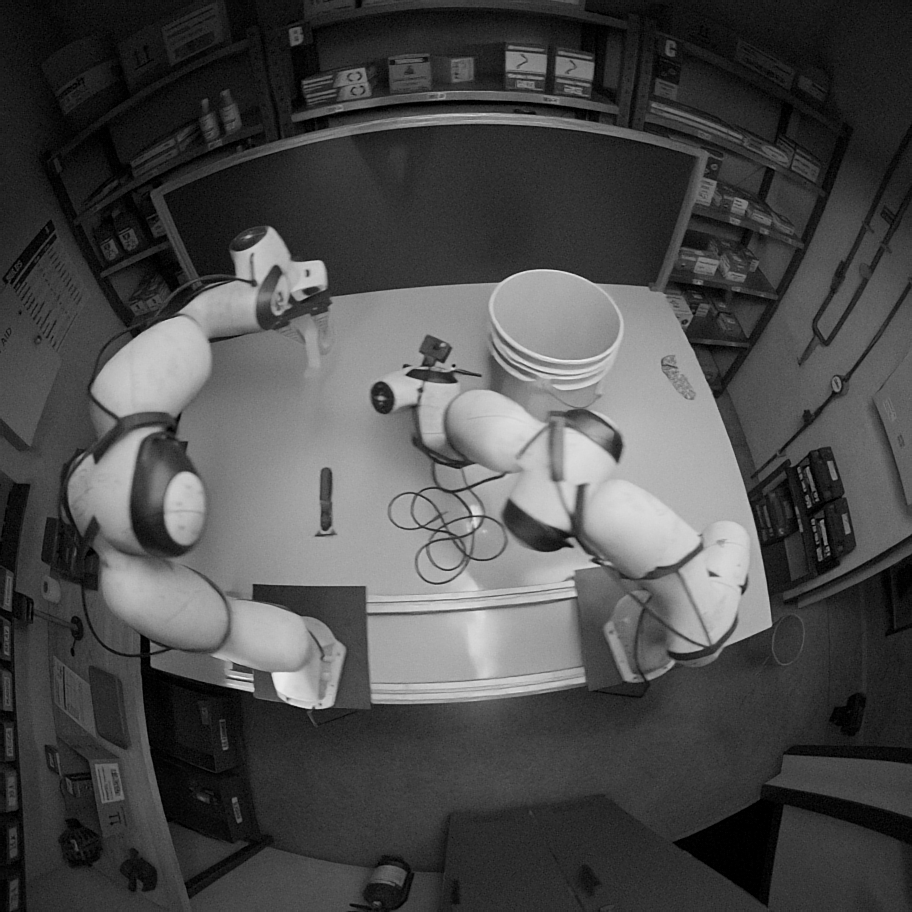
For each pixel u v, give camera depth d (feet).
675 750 4.413
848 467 3.958
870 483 3.410
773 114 2.892
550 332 3.762
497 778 4.487
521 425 1.900
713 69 2.627
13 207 1.566
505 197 3.729
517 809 3.930
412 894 2.747
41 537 2.851
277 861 3.070
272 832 3.717
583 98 2.814
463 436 2.073
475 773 4.541
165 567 1.187
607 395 3.995
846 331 3.680
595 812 3.313
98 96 1.564
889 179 1.571
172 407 1.215
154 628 1.071
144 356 1.078
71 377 3.628
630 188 3.535
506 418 1.904
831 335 3.902
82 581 1.006
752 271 5.043
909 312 2.162
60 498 0.796
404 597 3.016
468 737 4.833
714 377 6.970
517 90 2.817
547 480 1.848
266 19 2.116
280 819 3.902
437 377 2.822
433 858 3.703
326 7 1.796
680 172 3.233
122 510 0.926
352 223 3.871
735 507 3.389
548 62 3.236
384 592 3.162
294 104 3.365
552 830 3.015
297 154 3.007
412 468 3.664
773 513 5.296
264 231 1.820
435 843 3.876
